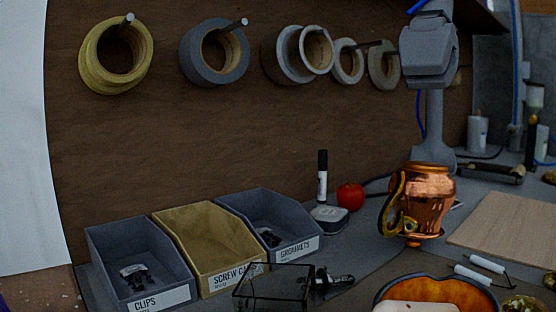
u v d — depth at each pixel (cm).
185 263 43.9
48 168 75.0
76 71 44.4
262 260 49.5
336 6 78.9
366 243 60.2
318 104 79.9
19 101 66.3
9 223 67.8
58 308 36.0
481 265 46.8
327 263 53.8
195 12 56.0
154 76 53.6
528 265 44.0
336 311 40.9
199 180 62.8
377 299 32.1
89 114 47.3
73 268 48.4
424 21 45.6
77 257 48.3
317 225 58.1
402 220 53.8
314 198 84.5
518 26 122.5
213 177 64.7
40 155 72.9
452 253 53.3
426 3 48.4
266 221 70.3
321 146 82.9
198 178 62.6
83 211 48.6
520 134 130.4
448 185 51.0
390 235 52.7
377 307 26.4
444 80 42.2
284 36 63.4
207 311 41.0
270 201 68.4
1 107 62.8
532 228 56.5
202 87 60.0
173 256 46.3
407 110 108.4
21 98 66.6
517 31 123.7
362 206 78.7
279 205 66.1
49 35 40.0
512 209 68.0
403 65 43.7
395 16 96.8
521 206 69.1
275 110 71.9
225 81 55.8
